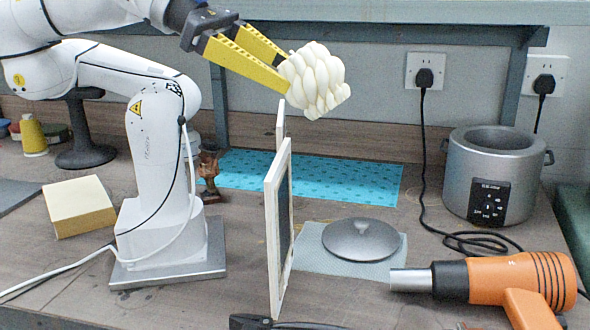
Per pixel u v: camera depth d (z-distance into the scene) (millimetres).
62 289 766
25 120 1245
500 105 1107
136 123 711
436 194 1037
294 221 944
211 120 1300
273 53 683
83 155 1208
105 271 807
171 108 733
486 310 704
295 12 893
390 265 807
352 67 1166
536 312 629
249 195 1048
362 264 811
